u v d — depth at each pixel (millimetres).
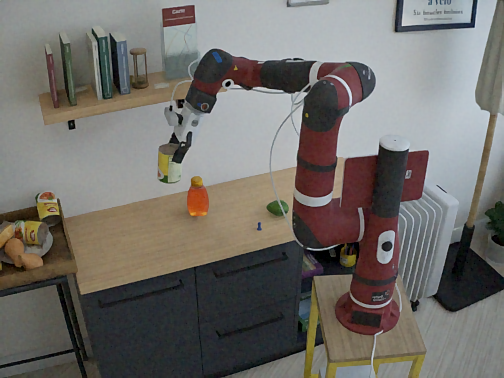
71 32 1752
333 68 1518
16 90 1764
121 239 1967
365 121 2447
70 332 2054
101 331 1920
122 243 1948
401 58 2360
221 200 2183
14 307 2166
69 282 2222
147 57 1910
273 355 2448
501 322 2620
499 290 2800
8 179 1902
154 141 2081
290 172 2363
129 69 1904
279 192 2233
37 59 1746
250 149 2274
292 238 2040
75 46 1781
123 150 2046
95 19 1765
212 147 2197
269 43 2075
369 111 2429
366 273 1663
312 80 1566
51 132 1892
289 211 2123
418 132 2614
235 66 1674
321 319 1778
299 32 2102
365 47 2257
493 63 2251
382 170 1494
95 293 1830
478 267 2941
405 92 2461
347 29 2180
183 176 2207
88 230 2008
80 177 2024
